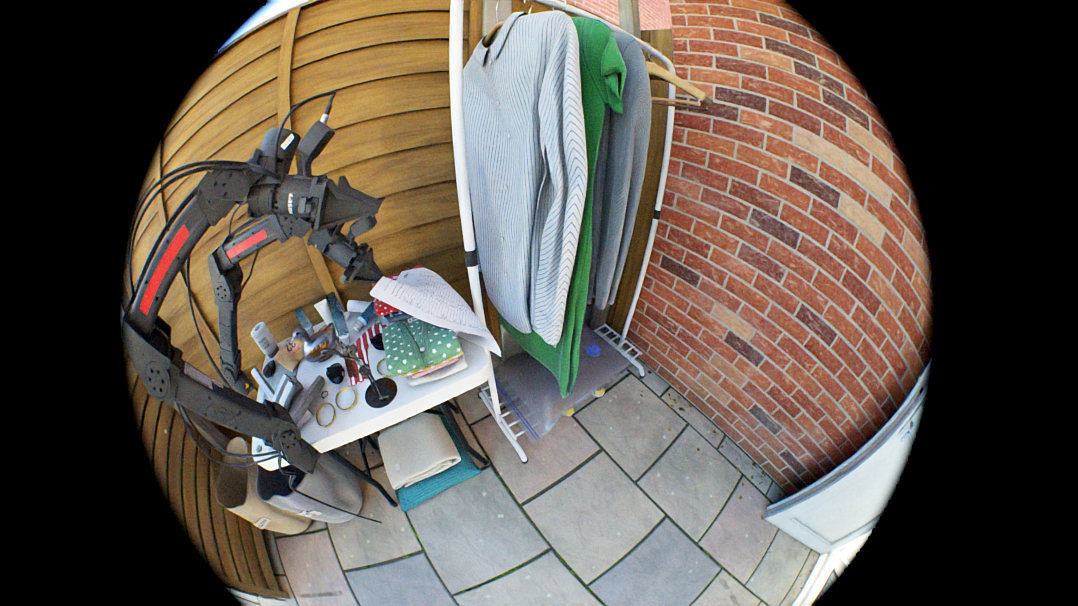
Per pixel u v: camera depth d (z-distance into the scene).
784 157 0.404
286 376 0.363
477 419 1.162
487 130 0.463
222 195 0.101
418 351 0.442
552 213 0.359
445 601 0.468
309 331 0.570
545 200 0.404
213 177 0.079
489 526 0.761
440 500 0.833
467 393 1.280
